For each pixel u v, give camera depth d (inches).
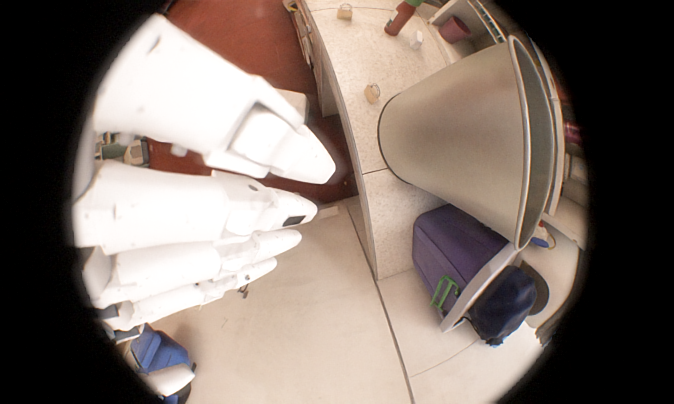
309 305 17.34
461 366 3.52
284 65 34.88
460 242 8.59
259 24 24.34
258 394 4.66
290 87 38.46
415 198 14.42
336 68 9.67
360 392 5.30
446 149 4.69
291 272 24.69
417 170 8.08
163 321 9.92
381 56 9.05
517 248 2.29
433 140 5.34
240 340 11.78
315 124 43.76
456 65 2.82
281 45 31.06
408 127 7.12
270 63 33.93
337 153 47.49
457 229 10.06
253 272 2.25
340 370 8.14
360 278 19.96
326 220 41.05
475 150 3.16
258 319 15.55
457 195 5.37
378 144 12.32
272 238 2.18
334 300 17.40
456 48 6.60
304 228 39.93
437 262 10.48
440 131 4.68
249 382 5.97
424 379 4.45
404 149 8.39
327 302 17.32
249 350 10.49
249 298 19.65
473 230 8.77
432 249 11.19
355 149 12.48
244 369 7.59
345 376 7.37
